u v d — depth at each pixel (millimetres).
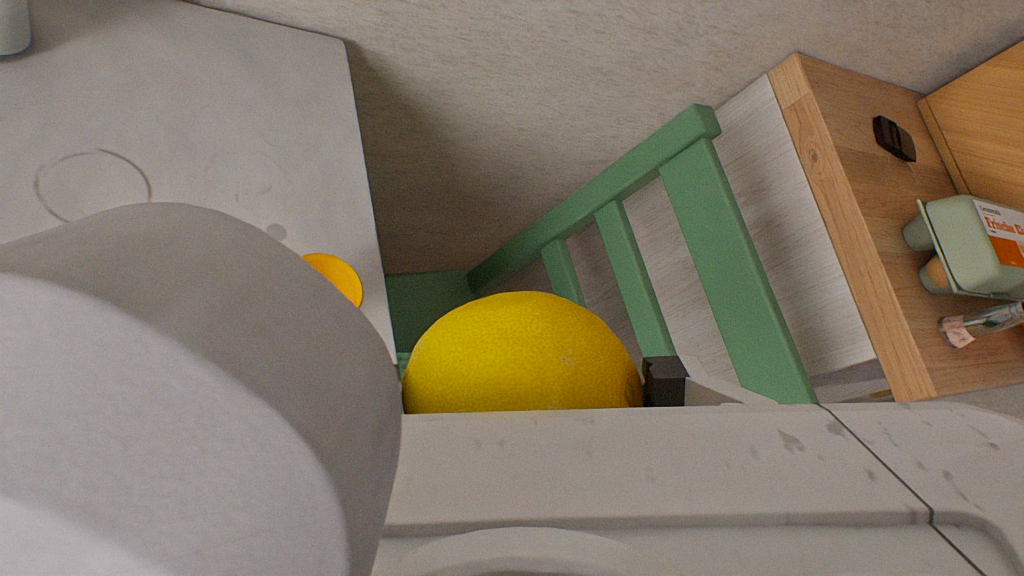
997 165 840
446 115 753
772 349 598
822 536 108
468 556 82
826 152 743
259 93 532
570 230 790
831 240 739
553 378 167
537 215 1064
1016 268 692
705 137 643
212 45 525
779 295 788
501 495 115
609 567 82
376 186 870
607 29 673
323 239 514
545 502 113
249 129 515
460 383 172
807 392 579
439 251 1118
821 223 747
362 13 584
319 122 551
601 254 1035
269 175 510
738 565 102
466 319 183
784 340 590
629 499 113
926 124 904
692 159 649
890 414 138
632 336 981
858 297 714
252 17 564
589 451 127
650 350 703
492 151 848
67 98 453
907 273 718
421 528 109
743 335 619
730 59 770
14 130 430
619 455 126
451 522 109
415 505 113
